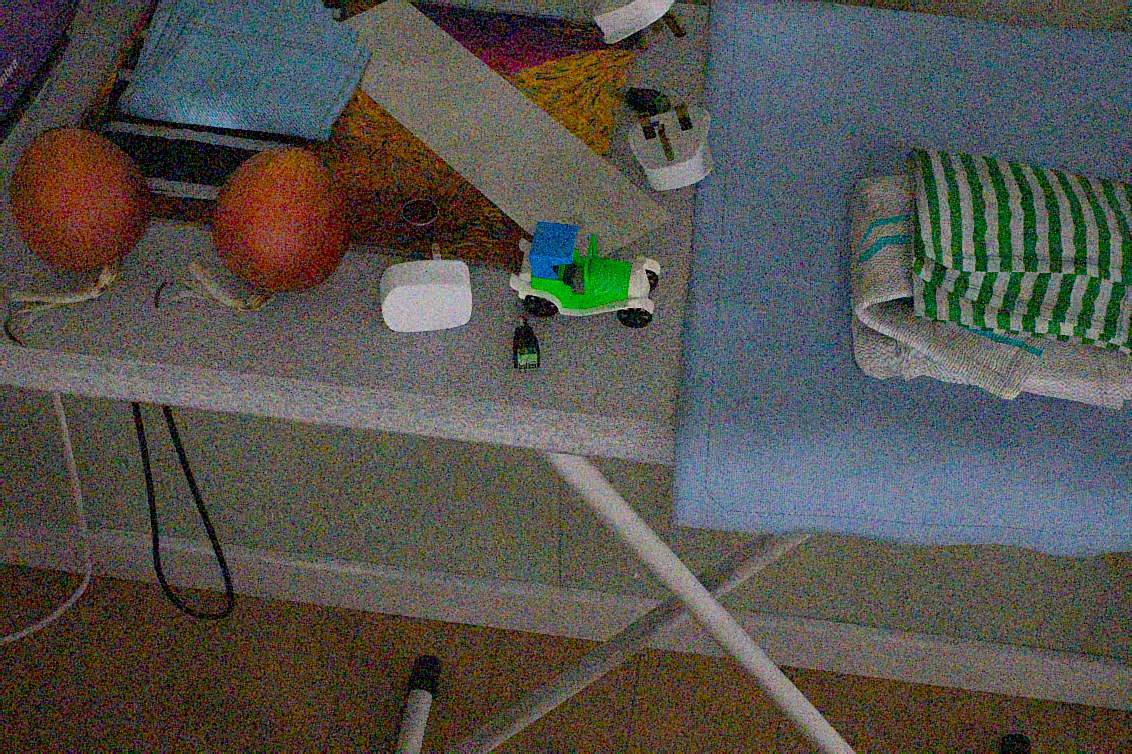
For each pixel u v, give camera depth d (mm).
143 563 1920
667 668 1880
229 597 1829
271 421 1731
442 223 1051
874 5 1272
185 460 1653
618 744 1820
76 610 1926
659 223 1054
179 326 999
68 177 974
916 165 1024
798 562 1769
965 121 1114
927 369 959
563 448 966
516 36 1168
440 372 977
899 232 995
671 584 1302
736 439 940
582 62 1150
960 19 1178
